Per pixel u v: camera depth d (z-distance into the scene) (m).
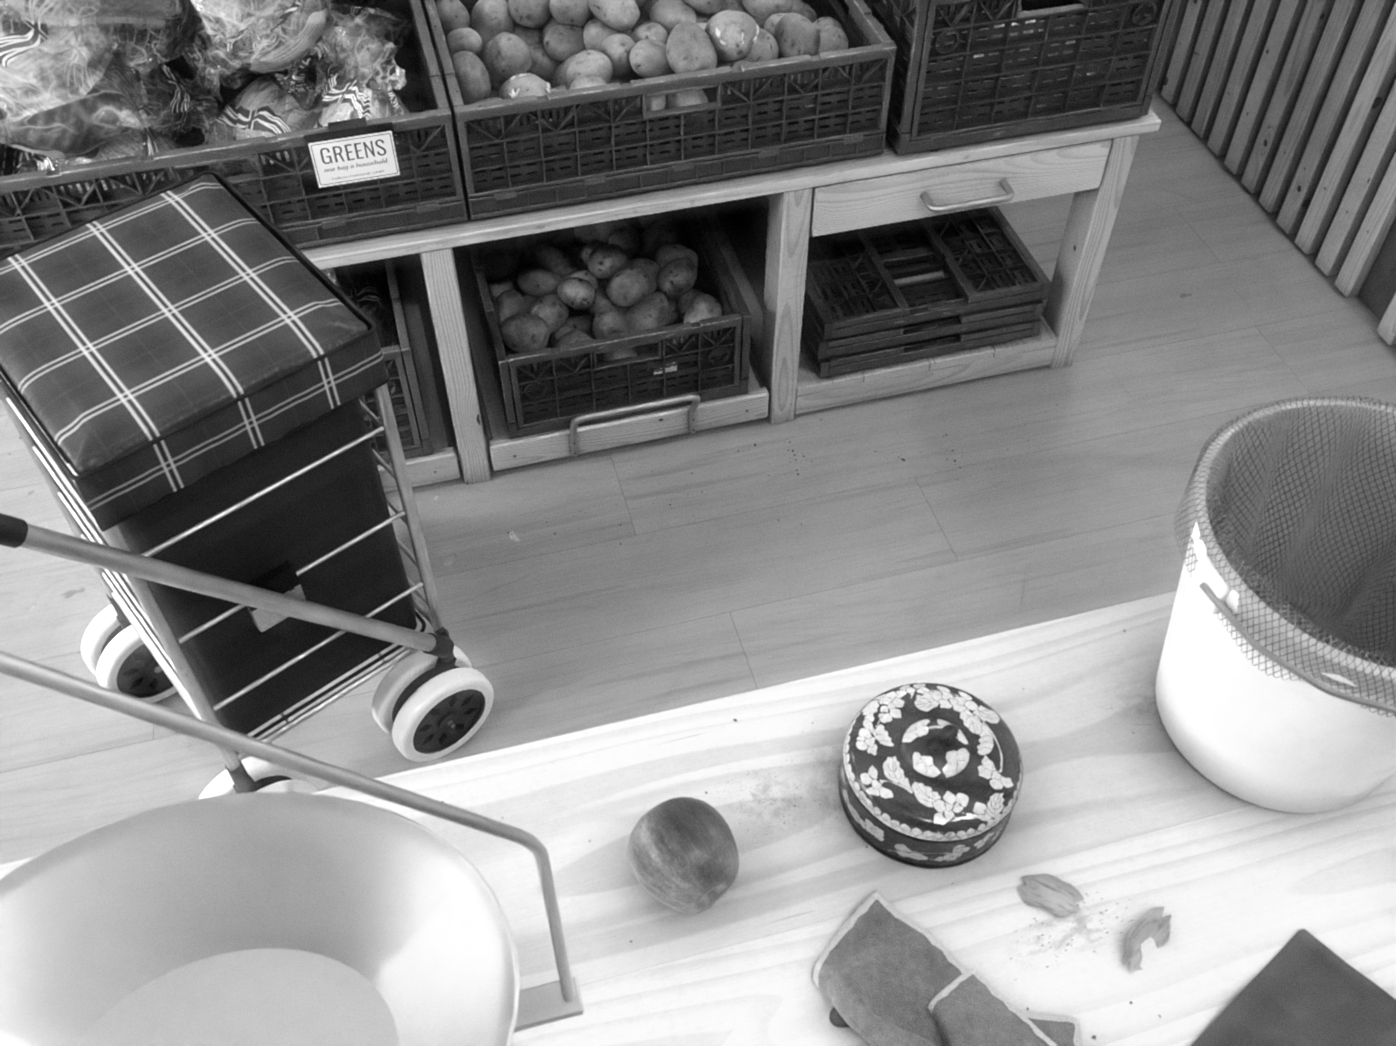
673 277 2.217
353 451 1.428
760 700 0.958
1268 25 2.529
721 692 1.907
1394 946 0.837
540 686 1.913
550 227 1.824
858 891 0.862
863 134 1.870
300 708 1.633
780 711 0.952
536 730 1.865
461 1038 0.612
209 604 1.420
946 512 2.129
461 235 1.794
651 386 2.133
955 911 0.853
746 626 1.983
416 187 1.753
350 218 1.750
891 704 0.893
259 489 1.369
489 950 0.620
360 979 0.673
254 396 1.267
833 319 2.131
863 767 0.863
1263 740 0.836
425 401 2.188
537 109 1.702
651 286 2.239
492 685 1.914
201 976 0.674
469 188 1.764
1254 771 0.867
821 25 1.897
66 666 1.935
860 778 0.861
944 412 2.277
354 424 1.410
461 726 1.835
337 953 0.679
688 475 2.181
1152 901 0.857
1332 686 0.758
